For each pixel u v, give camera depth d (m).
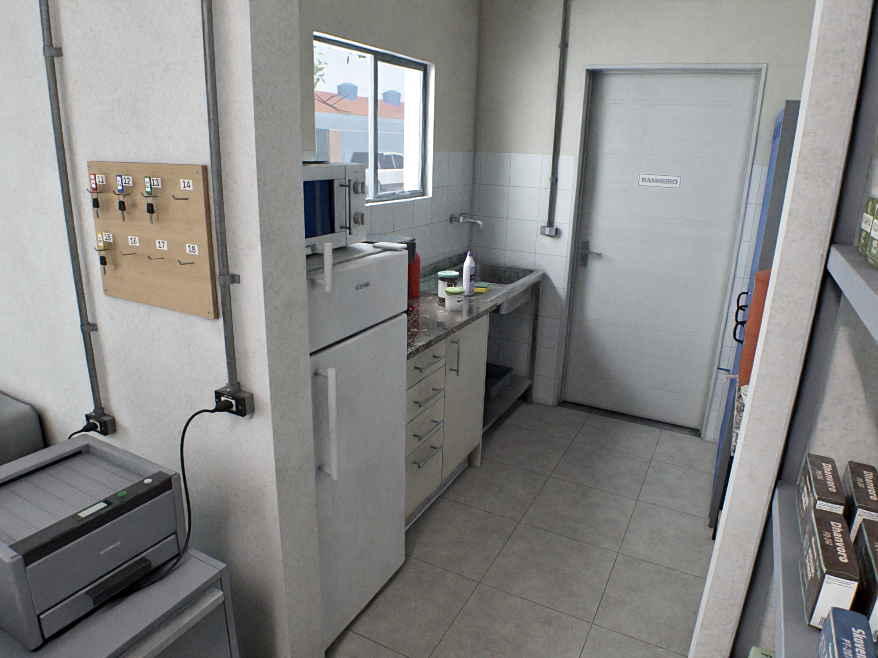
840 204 0.741
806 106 0.767
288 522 1.537
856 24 0.714
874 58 0.683
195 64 1.245
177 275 1.417
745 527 0.947
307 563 1.645
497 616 2.111
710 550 2.485
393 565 2.233
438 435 2.575
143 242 1.448
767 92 2.867
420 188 3.260
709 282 3.336
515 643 1.992
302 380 1.496
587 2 3.149
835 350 0.822
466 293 2.973
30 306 1.825
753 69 2.917
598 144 3.428
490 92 3.532
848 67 0.730
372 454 1.954
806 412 0.823
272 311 1.356
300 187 1.370
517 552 2.459
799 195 0.796
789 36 2.760
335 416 1.618
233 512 1.585
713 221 3.244
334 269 1.619
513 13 3.347
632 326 3.609
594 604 2.176
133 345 1.606
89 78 1.419
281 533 1.518
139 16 1.288
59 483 1.310
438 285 2.820
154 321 1.533
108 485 1.312
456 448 2.787
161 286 1.457
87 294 1.652
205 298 1.390
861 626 0.495
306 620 1.686
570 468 3.124
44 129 1.560
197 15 1.208
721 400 3.359
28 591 1.042
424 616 2.102
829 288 0.771
